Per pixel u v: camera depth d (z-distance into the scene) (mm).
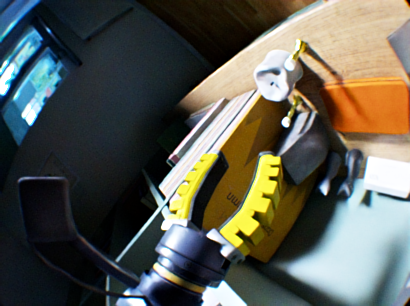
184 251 84
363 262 166
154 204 725
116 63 1074
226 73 408
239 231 95
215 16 884
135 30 1102
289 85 229
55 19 737
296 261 319
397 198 167
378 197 227
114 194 1112
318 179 444
